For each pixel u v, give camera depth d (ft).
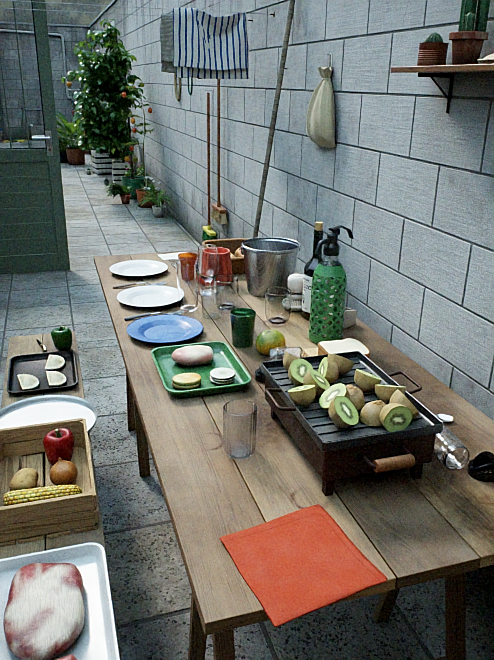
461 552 3.201
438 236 7.154
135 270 7.793
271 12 11.482
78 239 19.369
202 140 17.516
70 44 49.114
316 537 3.277
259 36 12.220
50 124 14.812
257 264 6.770
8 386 6.751
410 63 7.357
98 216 22.672
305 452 3.745
